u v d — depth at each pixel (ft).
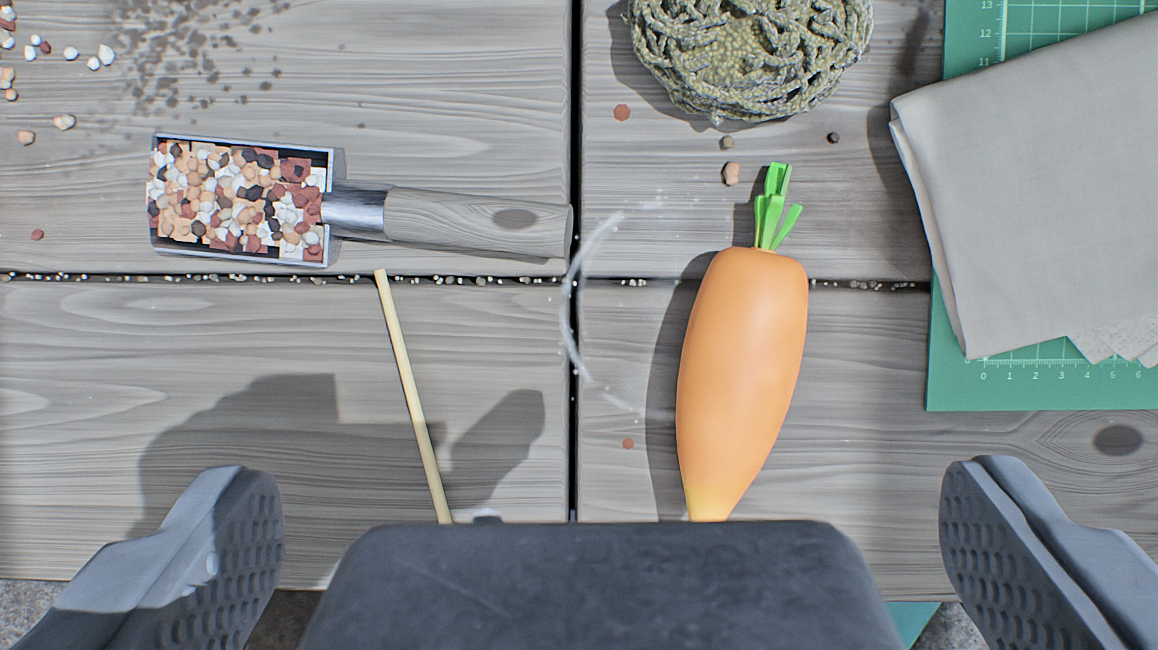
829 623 0.170
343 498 1.347
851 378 1.299
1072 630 0.374
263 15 1.225
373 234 1.197
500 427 1.323
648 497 1.335
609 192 1.260
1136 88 1.133
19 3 1.226
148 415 1.330
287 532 1.358
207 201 1.204
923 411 1.305
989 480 0.478
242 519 0.479
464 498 1.343
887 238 1.260
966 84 1.160
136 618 0.382
